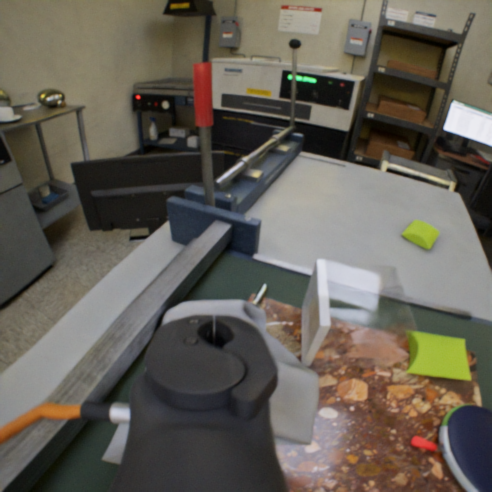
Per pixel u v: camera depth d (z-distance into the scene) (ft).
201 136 1.332
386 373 1.030
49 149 6.016
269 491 0.210
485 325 1.261
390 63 5.795
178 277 1.138
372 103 7.964
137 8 6.543
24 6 4.407
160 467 0.209
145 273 1.503
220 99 6.891
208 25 7.888
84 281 4.798
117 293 1.356
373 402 0.919
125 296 1.350
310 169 2.913
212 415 0.314
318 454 0.743
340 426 0.835
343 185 2.684
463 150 6.936
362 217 2.235
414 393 0.947
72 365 0.969
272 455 0.280
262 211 2.150
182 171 5.522
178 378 0.343
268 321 1.215
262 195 2.353
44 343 1.017
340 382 0.993
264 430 0.315
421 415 0.862
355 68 7.661
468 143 7.738
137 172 5.239
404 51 6.816
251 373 0.379
